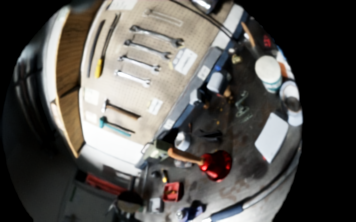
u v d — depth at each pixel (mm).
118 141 1040
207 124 446
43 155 1827
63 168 2137
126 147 1094
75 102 682
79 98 709
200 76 465
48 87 600
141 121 789
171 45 394
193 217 235
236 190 165
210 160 247
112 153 1245
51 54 334
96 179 1209
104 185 1206
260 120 159
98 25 279
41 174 1413
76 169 2405
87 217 1548
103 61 480
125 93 638
